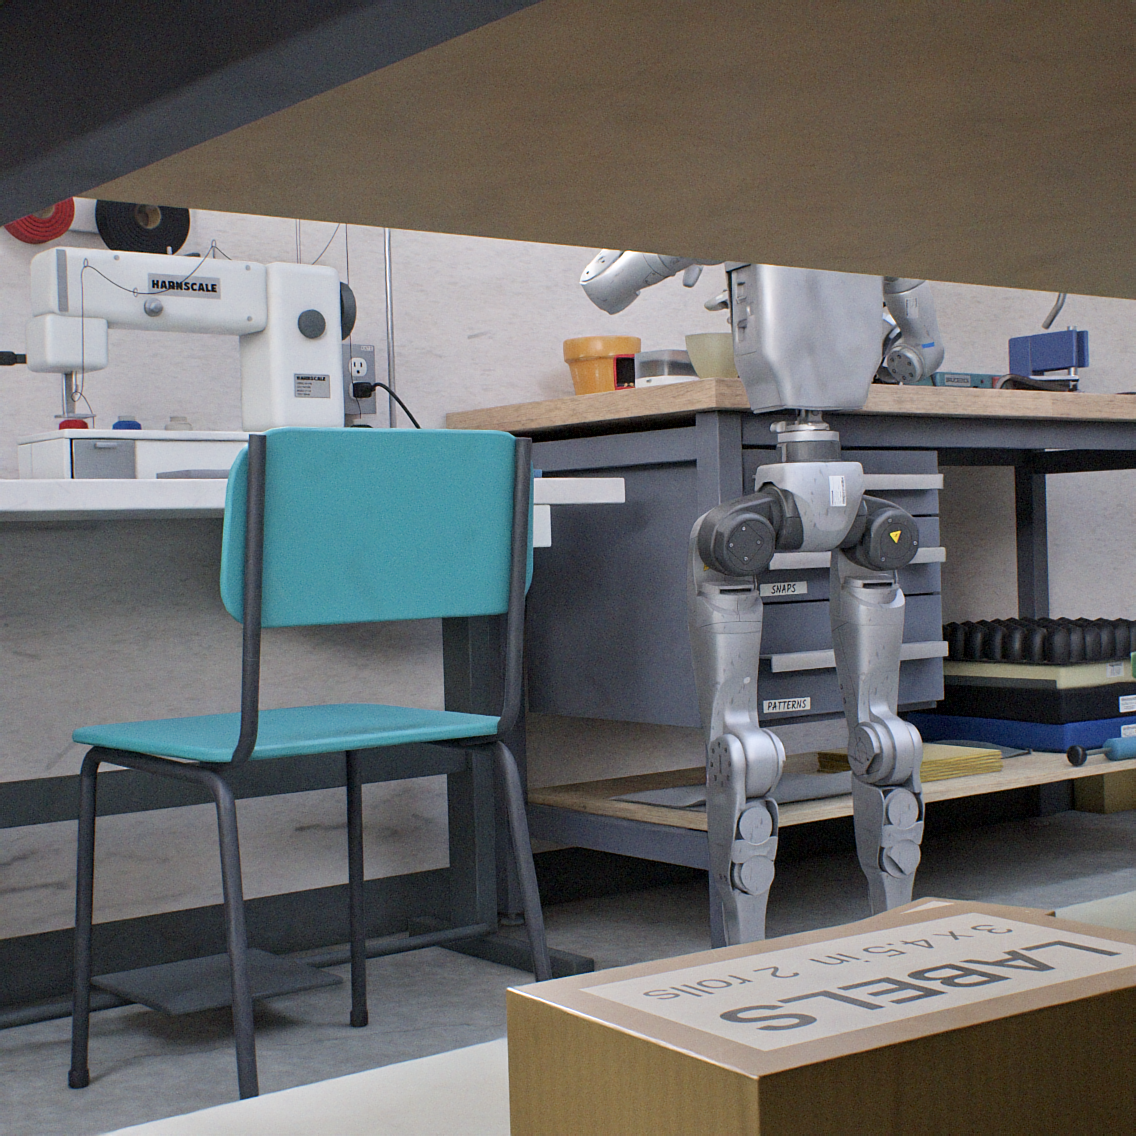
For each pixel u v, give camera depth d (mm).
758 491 2585
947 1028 495
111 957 2842
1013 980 546
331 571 2034
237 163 758
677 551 2887
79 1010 2294
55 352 2456
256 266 2640
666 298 3554
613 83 644
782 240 996
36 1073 2373
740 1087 462
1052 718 3557
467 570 2148
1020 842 3896
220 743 2051
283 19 403
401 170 781
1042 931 611
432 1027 2538
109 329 2848
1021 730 3618
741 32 584
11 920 2747
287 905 3032
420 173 789
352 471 2035
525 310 3344
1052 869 3577
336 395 2700
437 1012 2619
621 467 2988
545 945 2209
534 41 588
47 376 2786
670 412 2753
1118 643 3679
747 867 2502
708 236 975
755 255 1046
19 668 2756
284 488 1985
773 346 2487
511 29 573
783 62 623
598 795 3159
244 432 2580
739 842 2495
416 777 2902
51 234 2714
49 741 2784
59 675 2795
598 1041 514
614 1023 510
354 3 379
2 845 2739
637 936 3081
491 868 2965
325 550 2026
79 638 2815
